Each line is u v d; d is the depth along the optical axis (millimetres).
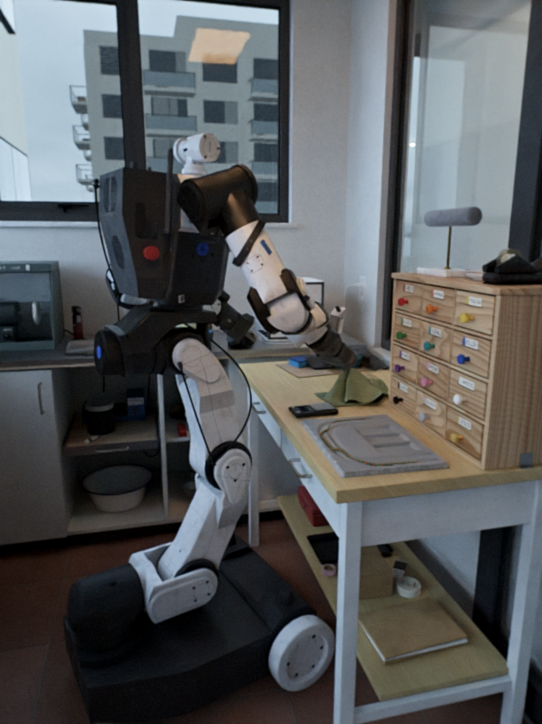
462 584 1794
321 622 1503
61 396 2178
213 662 1392
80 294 2453
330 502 1172
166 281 1266
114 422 2272
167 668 1362
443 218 1360
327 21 2450
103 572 1444
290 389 1725
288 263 2651
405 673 1300
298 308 1182
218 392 1419
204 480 1598
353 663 1166
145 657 1397
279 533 2295
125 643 1418
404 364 1452
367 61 2330
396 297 1477
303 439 1301
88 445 2093
